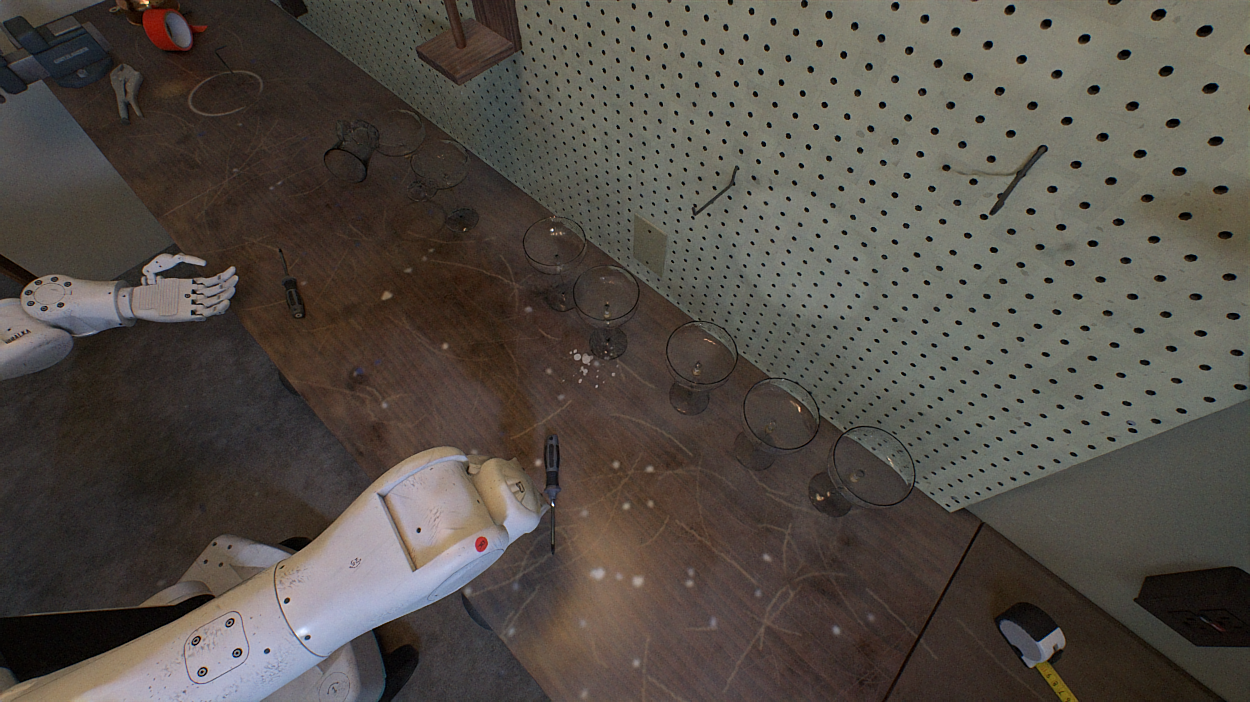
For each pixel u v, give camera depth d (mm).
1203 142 343
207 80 1331
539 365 930
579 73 748
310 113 1268
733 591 750
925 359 635
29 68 1272
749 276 772
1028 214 447
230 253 1055
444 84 1070
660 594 748
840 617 734
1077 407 533
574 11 672
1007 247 477
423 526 397
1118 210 400
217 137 1226
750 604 742
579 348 946
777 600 744
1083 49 355
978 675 700
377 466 840
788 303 749
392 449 854
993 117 418
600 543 782
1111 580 693
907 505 809
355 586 373
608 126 777
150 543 1638
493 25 787
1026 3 360
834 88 495
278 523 1668
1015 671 702
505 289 1011
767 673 701
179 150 1204
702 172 699
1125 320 447
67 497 1709
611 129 777
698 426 873
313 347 948
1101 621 731
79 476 1742
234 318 2048
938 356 618
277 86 1319
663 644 718
